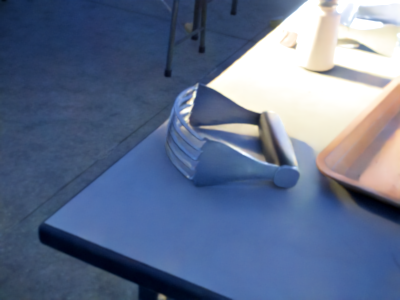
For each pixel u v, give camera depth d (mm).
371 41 902
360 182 579
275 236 500
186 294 443
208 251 475
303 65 824
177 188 548
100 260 469
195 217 513
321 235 507
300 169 597
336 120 701
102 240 475
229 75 788
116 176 556
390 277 469
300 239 500
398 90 759
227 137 641
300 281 455
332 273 466
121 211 510
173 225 500
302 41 818
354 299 444
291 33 897
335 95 763
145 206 520
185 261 463
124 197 528
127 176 558
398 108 735
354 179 583
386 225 528
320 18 788
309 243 496
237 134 649
